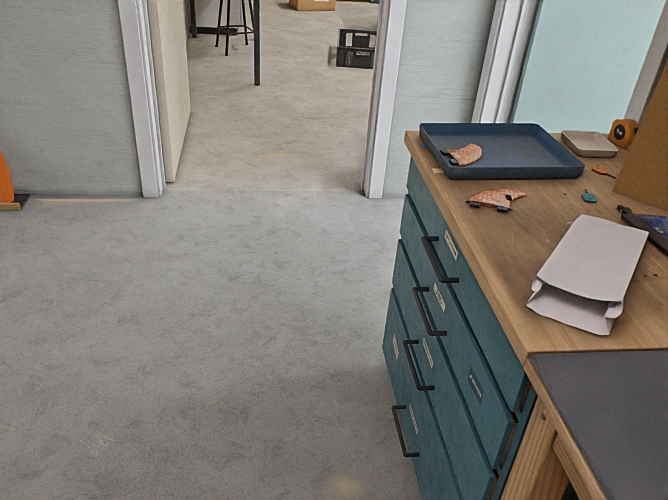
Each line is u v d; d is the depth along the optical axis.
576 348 0.839
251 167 3.062
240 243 2.461
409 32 2.460
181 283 2.210
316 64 4.657
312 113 3.764
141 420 1.674
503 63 2.479
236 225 2.578
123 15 2.289
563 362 0.813
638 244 1.019
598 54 2.451
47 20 2.282
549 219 1.148
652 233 1.104
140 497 1.478
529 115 2.572
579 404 0.751
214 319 2.052
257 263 2.349
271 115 3.689
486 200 1.180
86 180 2.662
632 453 0.692
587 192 1.246
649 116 1.180
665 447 0.703
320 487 1.533
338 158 3.224
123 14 2.288
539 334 0.859
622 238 1.039
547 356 0.821
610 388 0.778
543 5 2.320
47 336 1.931
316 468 1.580
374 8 6.559
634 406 0.754
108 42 2.350
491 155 1.380
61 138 2.543
